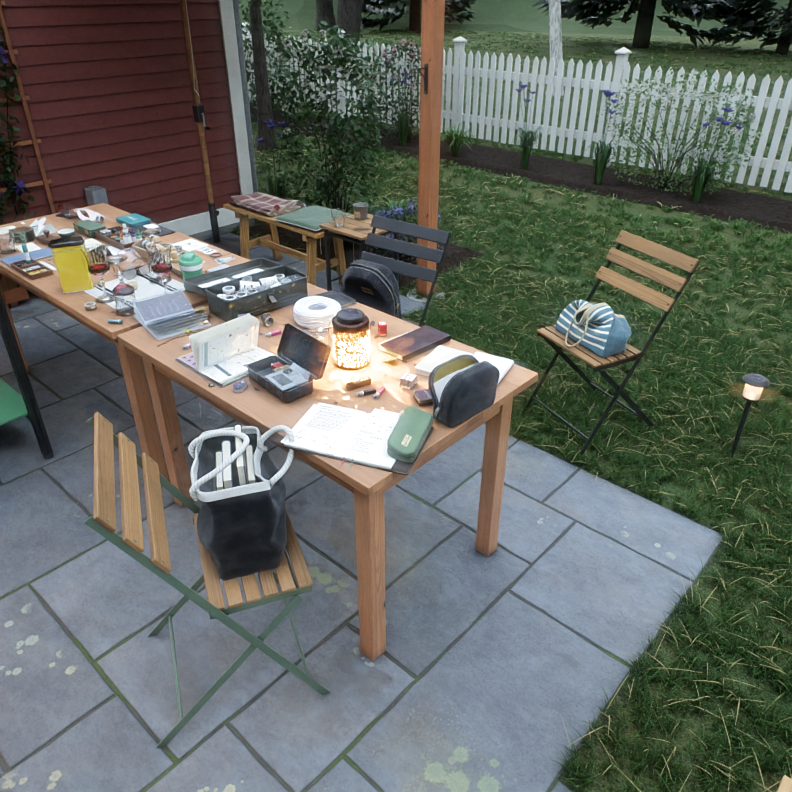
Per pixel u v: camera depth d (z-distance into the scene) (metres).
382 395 1.970
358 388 2.003
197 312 2.380
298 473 2.842
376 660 2.064
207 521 1.771
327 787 1.739
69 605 2.240
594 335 2.790
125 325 2.357
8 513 2.622
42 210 4.420
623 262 2.955
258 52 7.692
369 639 2.015
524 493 2.745
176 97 4.819
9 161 4.144
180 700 1.872
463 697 1.959
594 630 2.164
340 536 2.523
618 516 2.625
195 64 4.836
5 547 2.465
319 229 4.122
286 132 4.979
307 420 1.838
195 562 2.408
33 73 4.103
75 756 1.805
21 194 4.245
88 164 4.536
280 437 1.803
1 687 1.979
